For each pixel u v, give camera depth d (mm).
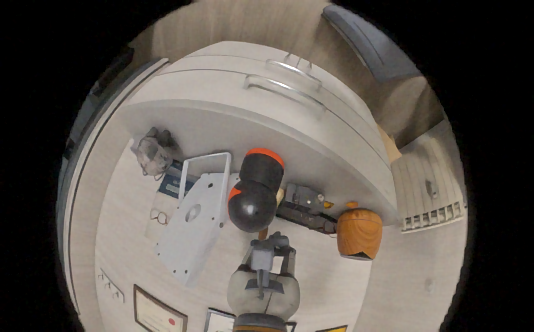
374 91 355
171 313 432
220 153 268
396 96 246
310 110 226
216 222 269
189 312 468
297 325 569
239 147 246
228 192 308
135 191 494
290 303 117
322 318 606
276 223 646
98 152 233
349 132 251
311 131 209
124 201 462
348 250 296
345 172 208
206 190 341
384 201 228
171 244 262
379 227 253
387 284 542
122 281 374
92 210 284
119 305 315
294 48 348
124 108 117
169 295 460
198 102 160
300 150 206
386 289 533
